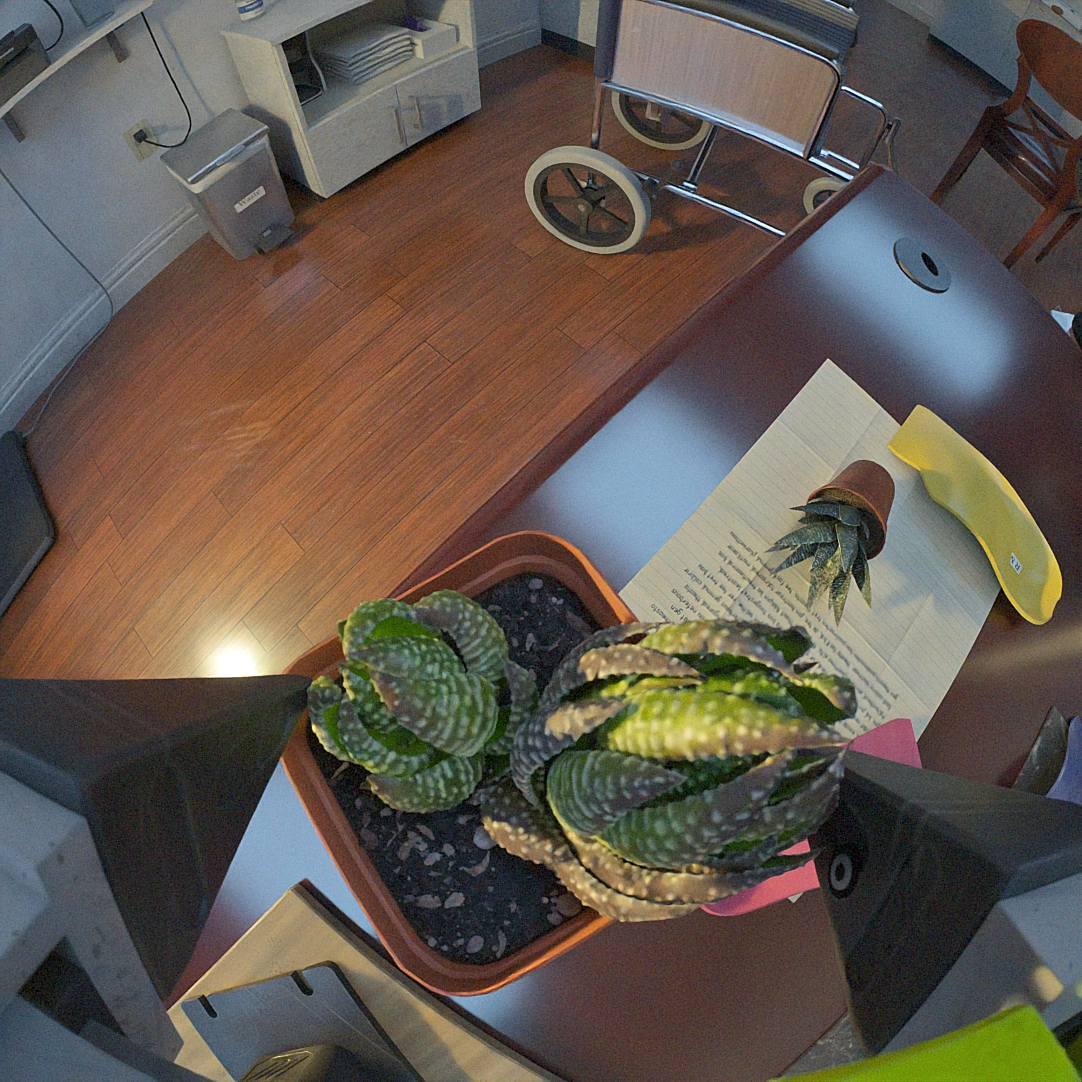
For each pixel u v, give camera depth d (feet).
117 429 4.002
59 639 3.519
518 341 4.159
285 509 3.806
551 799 0.267
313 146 3.848
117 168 3.284
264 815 0.967
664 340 1.280
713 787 0.230
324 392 4.050
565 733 0.255
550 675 0.370
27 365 3.807
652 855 0.227
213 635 3.564
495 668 0.317
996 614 1.073
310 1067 0.671
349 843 0.310
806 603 1.084
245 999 0.787
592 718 0.248
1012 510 1.100
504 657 0.327
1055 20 3.763
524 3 4.816
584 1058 0.831
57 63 1.766
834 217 1.388
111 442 3.970
